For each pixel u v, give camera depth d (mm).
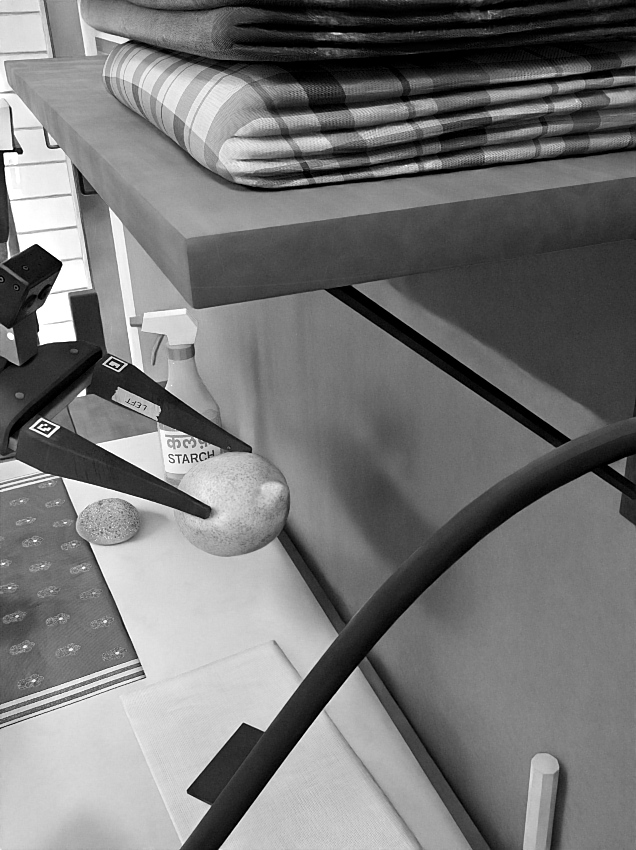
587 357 463
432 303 617
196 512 580
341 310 786
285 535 1065
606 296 439
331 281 236
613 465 461
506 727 643
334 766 711
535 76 265
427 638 751
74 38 2579
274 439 1094
